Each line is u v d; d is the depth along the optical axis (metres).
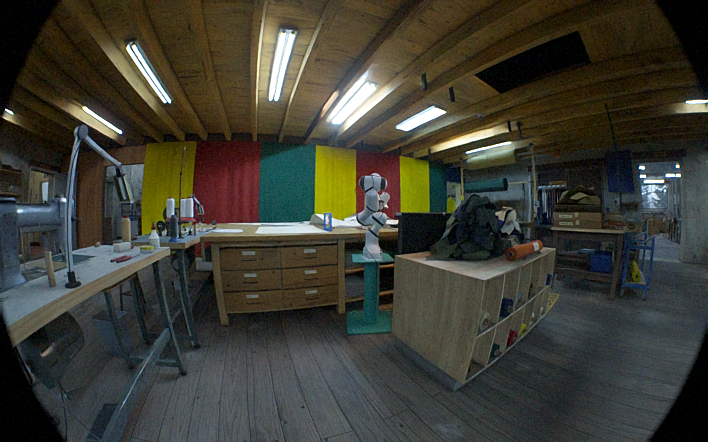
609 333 0.825
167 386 0.703
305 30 1.690
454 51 1.712
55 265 0.249
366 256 1.827
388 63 2.318
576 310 1.399
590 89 1.552
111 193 4.926
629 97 1.162
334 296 2.060
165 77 1.637
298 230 2.311
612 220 1.419
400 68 2.410
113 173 4.886
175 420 0.504
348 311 2.124
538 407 0.587
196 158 4.034
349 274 2.610
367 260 1.762
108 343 0.672
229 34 1.518
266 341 1.478
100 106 1.593
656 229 3.792
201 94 2.547
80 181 2.486
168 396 0.635
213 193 4.245
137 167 6.763
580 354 0.813
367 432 0.700
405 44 1.922
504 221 1.581
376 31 1.742
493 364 1.081
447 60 2.109
